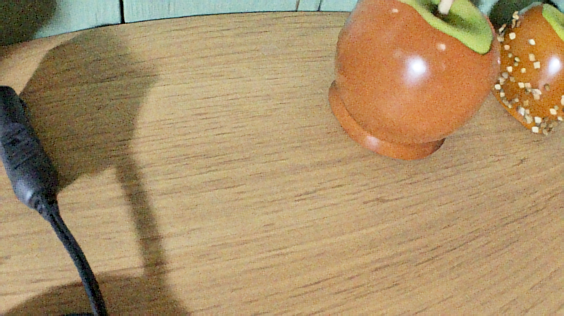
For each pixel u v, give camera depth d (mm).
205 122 176
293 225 154
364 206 165
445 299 145
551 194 195
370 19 150
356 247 153
